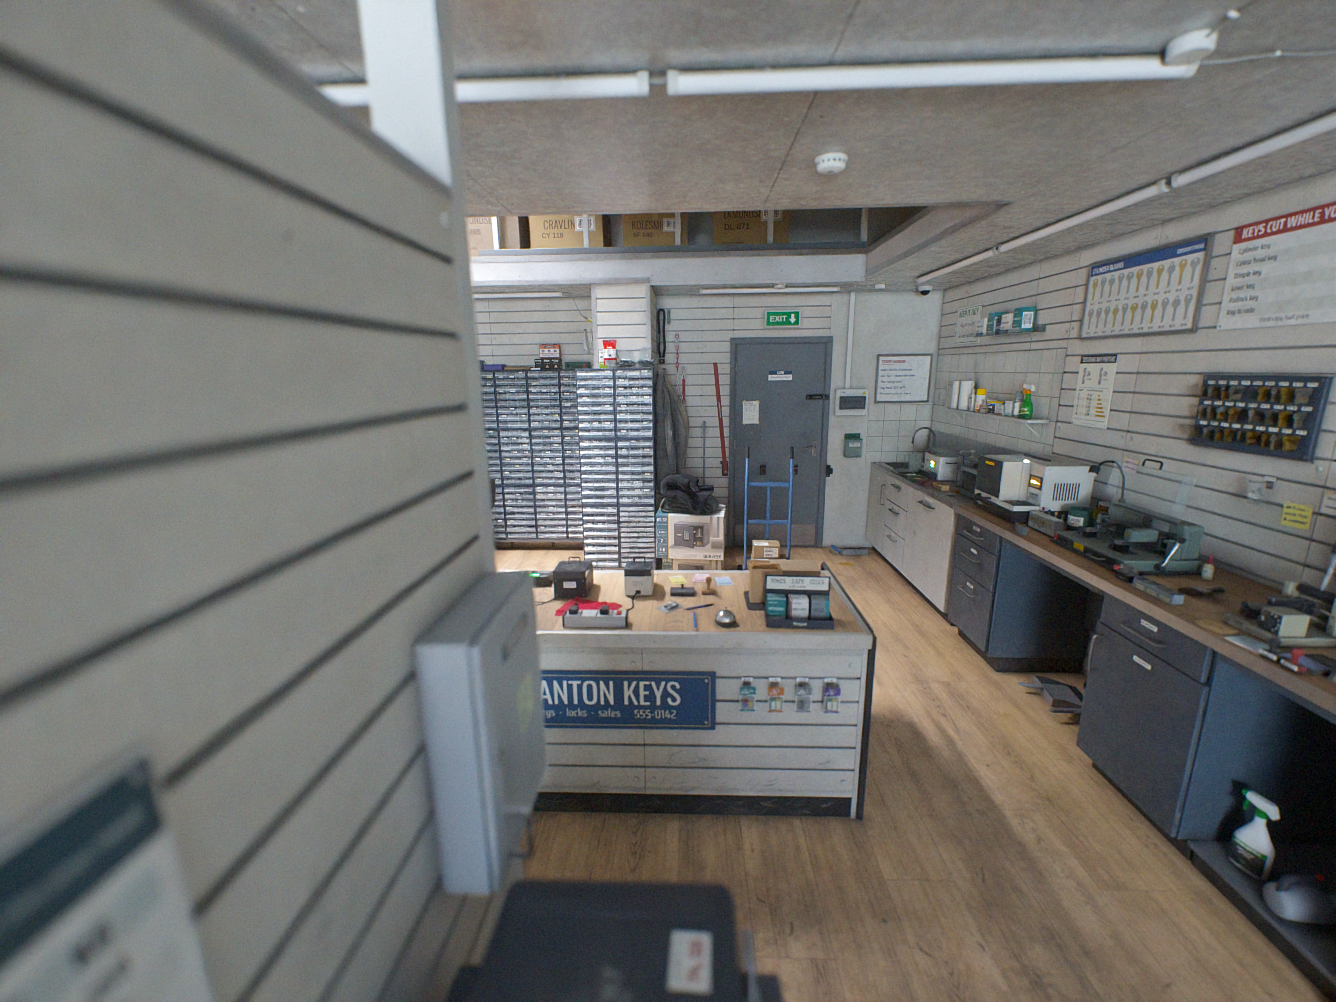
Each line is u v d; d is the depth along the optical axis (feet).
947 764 8.708
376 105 2.578
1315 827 6.764
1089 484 10.497
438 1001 2.495
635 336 15.207
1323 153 6.284
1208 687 6.433
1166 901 6.446
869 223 17.015
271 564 1.554
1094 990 5.541
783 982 5.651
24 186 0.948
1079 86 4.691
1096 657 8.133
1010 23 3.812
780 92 4.724
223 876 1.351
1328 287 6.887
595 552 16.117
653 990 1.870
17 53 0.939
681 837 7.417
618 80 4.364
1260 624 6.087
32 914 0.938
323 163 1.727
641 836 7.442
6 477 0.951
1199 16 3.763
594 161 6.228
